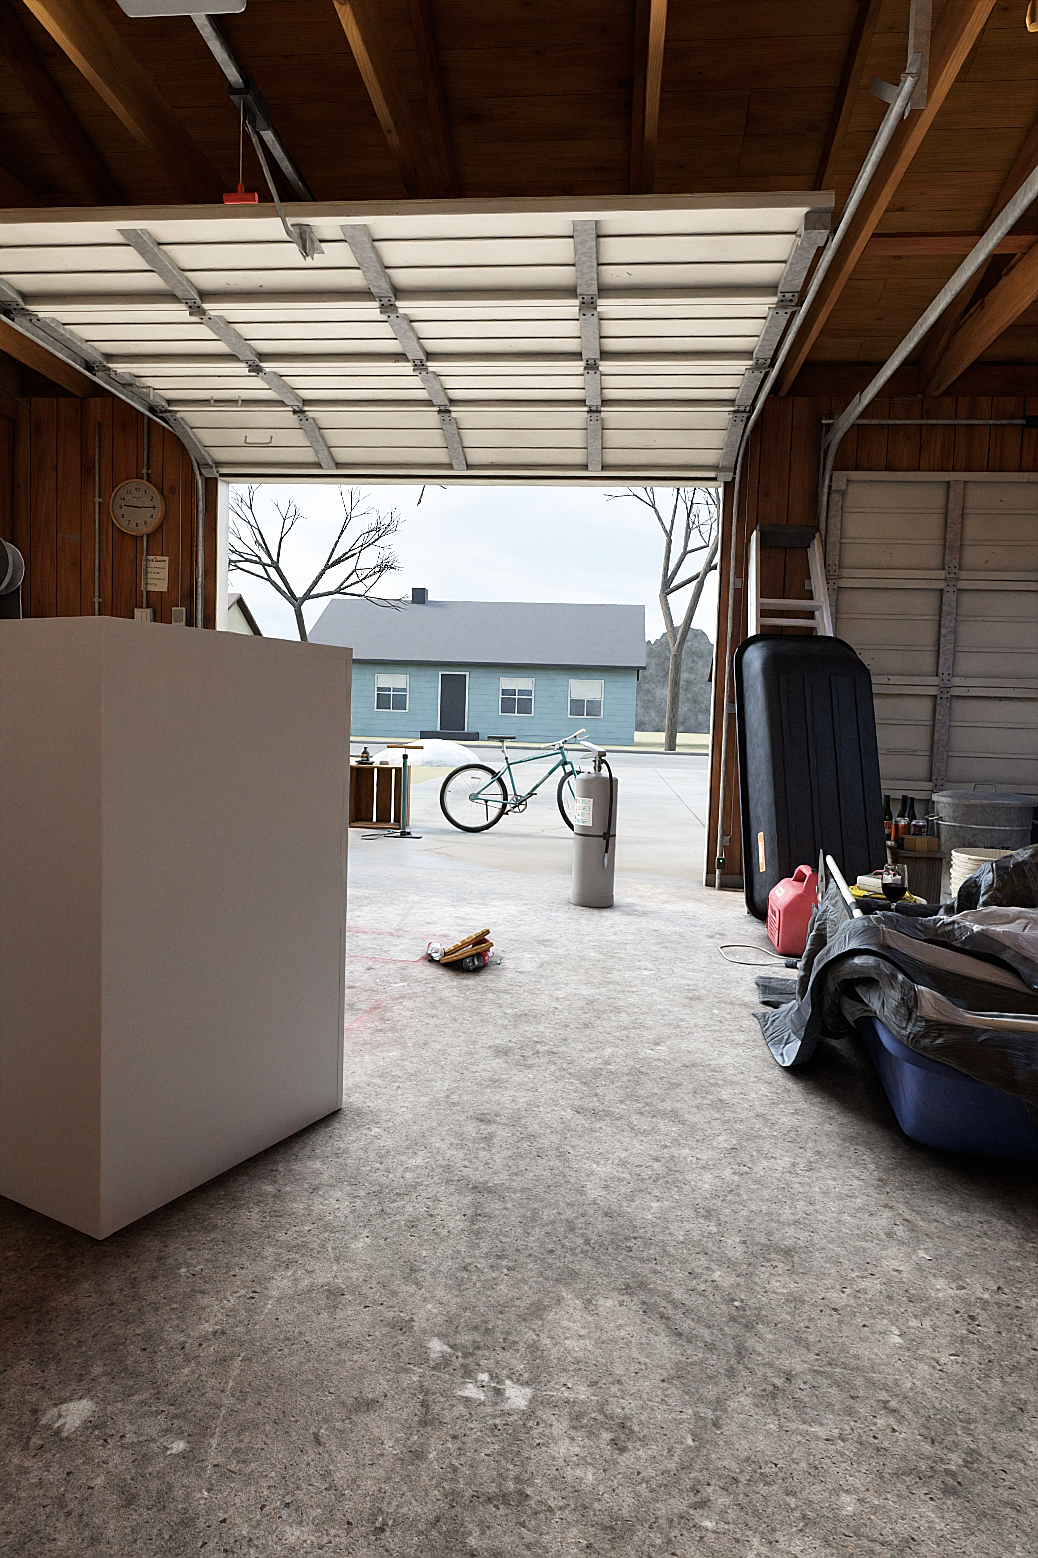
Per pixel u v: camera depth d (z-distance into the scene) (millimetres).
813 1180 1743
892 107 2101
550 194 3881
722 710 4798
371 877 4795
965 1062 1506
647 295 3070
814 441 4673
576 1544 958
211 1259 1431
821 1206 1650
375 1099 2043
